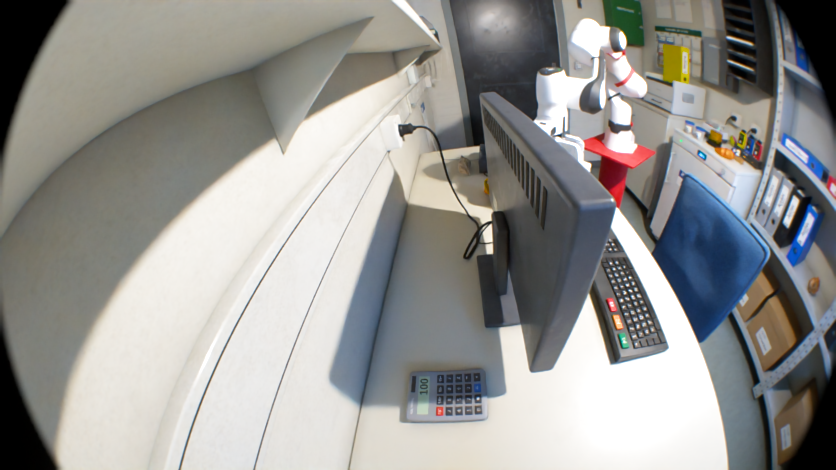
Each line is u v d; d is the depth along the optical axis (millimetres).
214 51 108
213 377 149
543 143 249
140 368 101
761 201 534
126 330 98
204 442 115
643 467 214
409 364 501
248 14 83
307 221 320
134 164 113
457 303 597
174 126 148
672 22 851
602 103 534
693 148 844
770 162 379
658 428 254
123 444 54
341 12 154
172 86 116
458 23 1670
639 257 554
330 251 371
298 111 276
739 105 591
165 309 140
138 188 119
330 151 449
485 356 481
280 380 228
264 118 275
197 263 182
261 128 271
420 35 485
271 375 217
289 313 265
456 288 632
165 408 111
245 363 188
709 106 896
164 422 99
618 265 535
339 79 484
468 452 344
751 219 595
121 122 91
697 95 904
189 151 170
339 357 411
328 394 356
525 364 447
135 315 110
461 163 1084
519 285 409
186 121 161
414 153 1227
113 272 95
